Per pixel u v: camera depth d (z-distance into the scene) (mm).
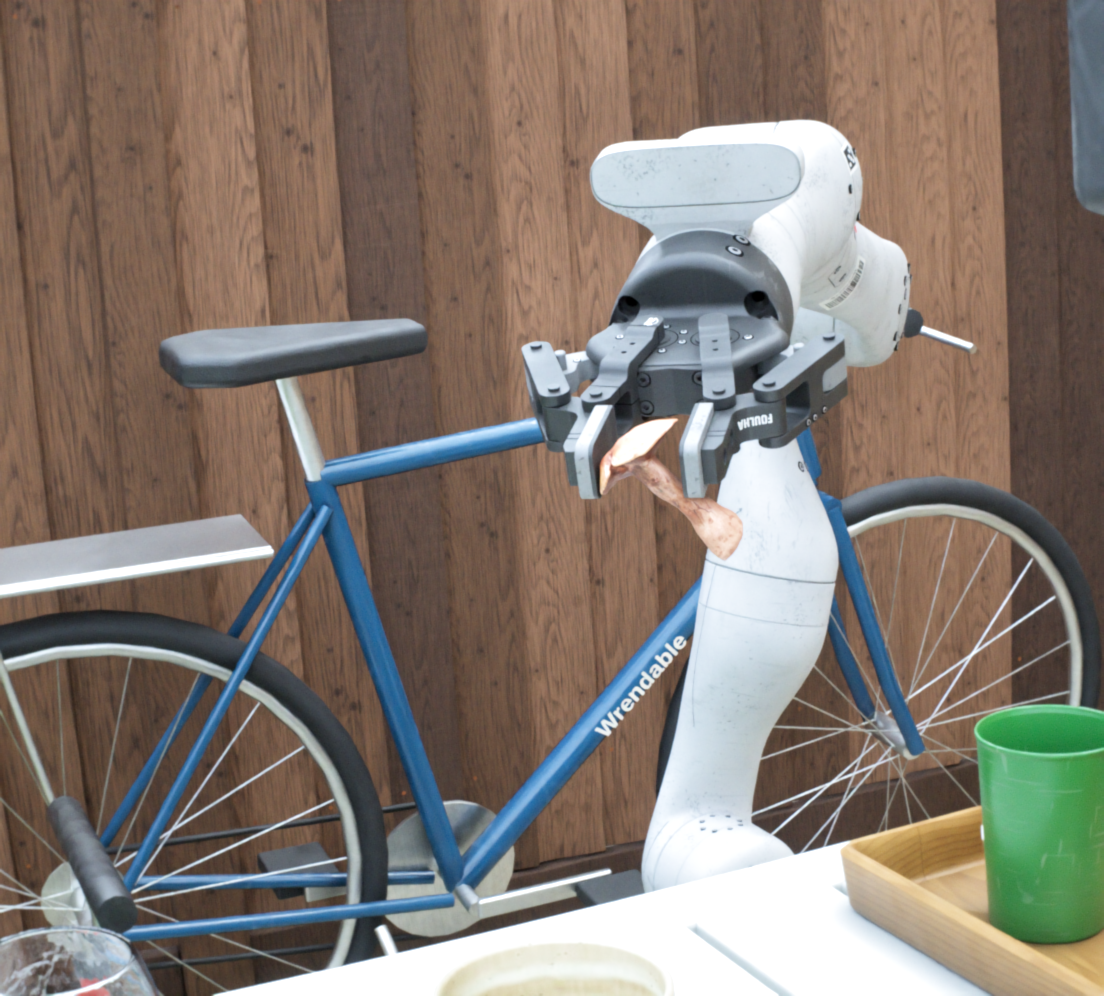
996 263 2574
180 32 2045
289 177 2126
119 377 2051
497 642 2334
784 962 840
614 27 2265
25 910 2130
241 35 2066
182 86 2057
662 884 1233
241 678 1823
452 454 1883
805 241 823
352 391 2194
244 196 2101
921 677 2640
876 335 1151
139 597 2101
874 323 1133
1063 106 2593
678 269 727
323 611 2231
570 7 2244
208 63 2061
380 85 2151
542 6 2219
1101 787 799
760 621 1194
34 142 1994
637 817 2468
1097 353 2681
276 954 2025
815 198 849
